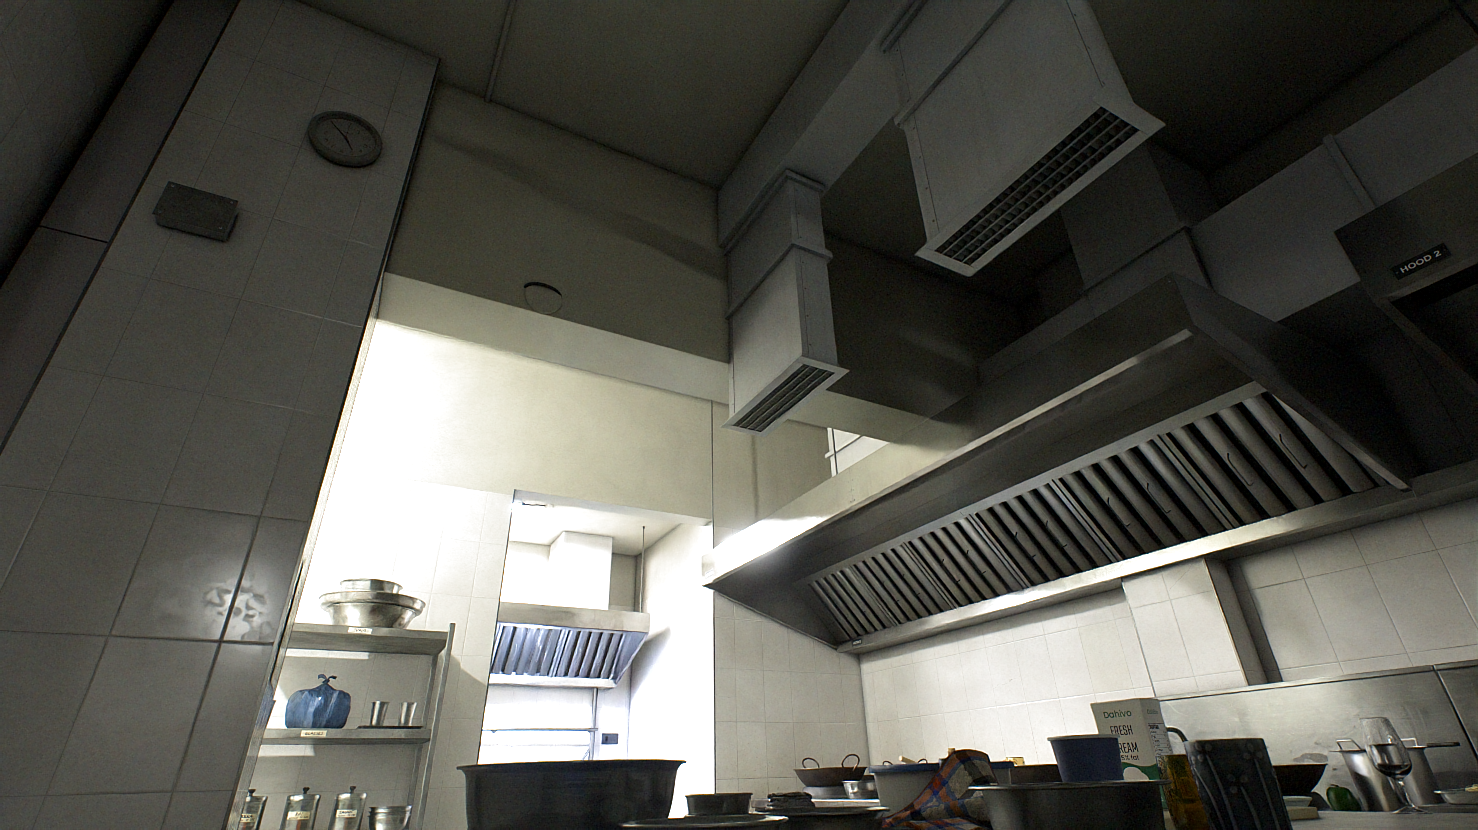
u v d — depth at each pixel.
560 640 5.771
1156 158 3.005
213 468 1.710
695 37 2.592
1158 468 2.754
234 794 1.474
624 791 0.651
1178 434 2.644
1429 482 2.200
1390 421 2.419
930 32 2.048
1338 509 2.393
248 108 2.166
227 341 1.849
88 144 1.970
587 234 2.752
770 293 2.626
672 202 3.072
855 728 4.488
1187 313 1.965
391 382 3.979
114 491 1.596
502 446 4.140
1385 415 2.420
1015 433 2.966
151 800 1.410
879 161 3.140
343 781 3.104
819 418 3.272
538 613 5.309
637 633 5.902
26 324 1.719
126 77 2.152
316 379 1.918
